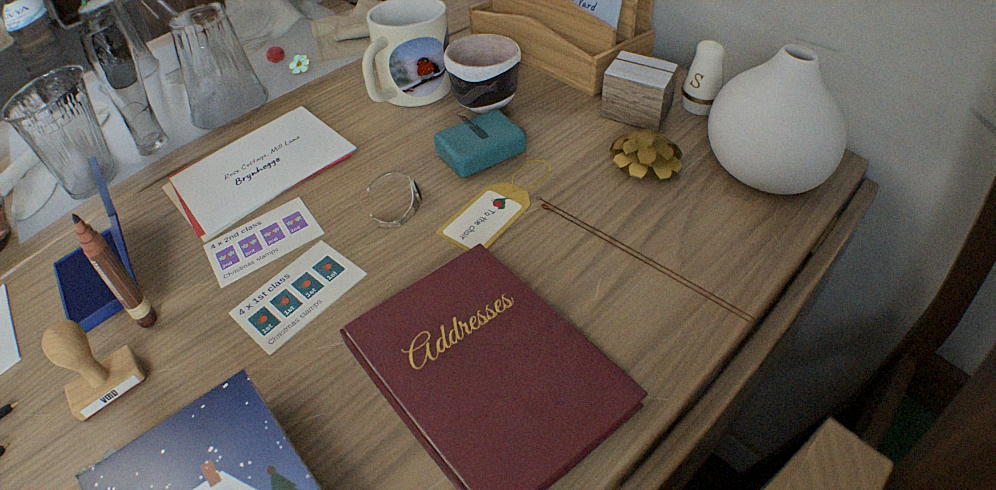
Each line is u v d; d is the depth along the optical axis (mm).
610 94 528
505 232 445
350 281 413
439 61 552
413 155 520
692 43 627
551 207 463
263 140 541
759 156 424
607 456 313
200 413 299
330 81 629
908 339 510
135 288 364
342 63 658
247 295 408
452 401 324
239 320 390
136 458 277
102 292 399
